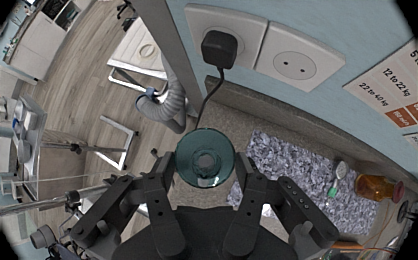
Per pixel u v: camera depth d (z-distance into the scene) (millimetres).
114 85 1474
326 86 158
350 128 214
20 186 1548
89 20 1809
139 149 1331
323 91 171
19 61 1040
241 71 226
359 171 298
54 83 1678
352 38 77
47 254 1065
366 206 272
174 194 352
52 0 1088
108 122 1311
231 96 297
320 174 315
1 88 1338
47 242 1108
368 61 83
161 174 107
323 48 100
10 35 826
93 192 387
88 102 1493
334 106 186
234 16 114
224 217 69
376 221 252
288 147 337
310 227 55
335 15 70
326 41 99
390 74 71
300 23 98
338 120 216
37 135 427
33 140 429
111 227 62
